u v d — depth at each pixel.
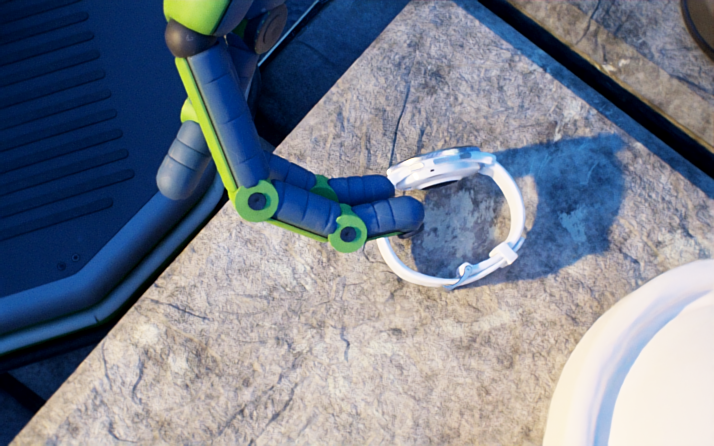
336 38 1.777
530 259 0.709
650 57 0.739
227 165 0.520
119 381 0.693
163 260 1.517
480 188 0.720
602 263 0.708
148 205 1.441
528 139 0.727
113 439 0.685
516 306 0.702
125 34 1.493
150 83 1.477
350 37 1.777
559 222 0.714
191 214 1.524
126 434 0.686
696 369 0.601
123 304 1.565
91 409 0.690
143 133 1.462
